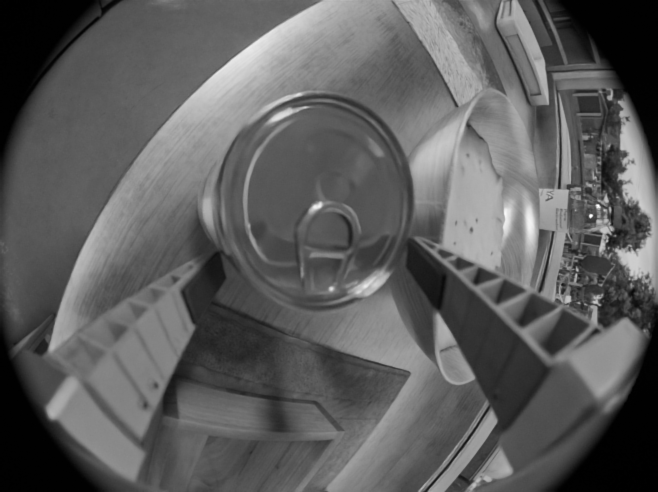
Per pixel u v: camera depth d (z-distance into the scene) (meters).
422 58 0.244
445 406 0.400
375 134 0.085
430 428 0.389
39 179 0.510
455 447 0.329
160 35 0.666
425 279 0.080
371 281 0.095
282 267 0.074
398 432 0.342
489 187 0.243
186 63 0.773
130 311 0.056
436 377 0.366
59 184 0.577
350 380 0.245
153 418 0.117
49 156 0.523
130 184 0.124
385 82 0.218
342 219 0.084
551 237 0.428
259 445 0.183
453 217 0.197
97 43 0.505
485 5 0.372
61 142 0.546
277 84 0.164
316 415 0.190
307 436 0.157
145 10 0.574
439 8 0.254
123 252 0.127
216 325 0.164
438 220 0.117
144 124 0.746
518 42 0.391
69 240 0.637
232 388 0.175
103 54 0.545
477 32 0.325
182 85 0.791
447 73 0.269
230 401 0.153
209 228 0.095
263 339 0.185
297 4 0.951
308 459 0.176
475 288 0.053
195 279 0.074
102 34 0.501
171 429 0.102
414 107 0.244
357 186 0.085
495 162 0.245
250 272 0.069
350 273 0.088
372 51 0.204
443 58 0.263
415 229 0.135
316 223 0.079
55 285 0.605
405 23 0.223
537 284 0.401
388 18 0.209
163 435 0.099
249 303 0.180
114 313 0.051
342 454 0.268
